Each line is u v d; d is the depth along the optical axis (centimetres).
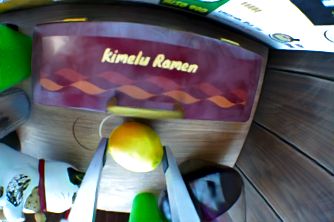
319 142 10.6
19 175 10.2
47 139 19.2
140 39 11.5
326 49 8.7
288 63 16.7
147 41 11.6
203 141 23.4
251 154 23.1
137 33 11.3
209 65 13.0
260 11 9.2
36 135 18.7
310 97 12.8
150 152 14.8
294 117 15.3
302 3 5.2
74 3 14.2
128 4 15.4
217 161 25.5
